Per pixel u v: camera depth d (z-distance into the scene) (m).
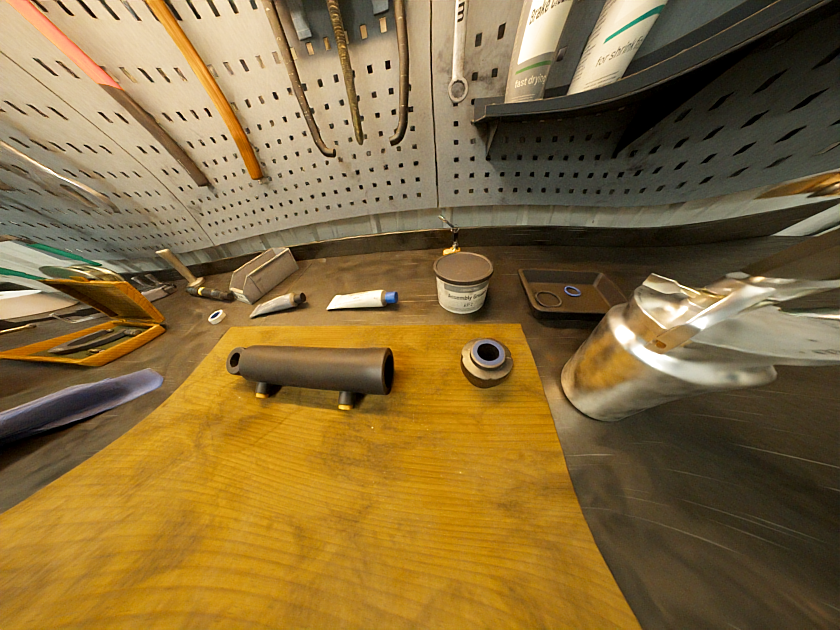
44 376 0.385
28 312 0.626
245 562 0.150
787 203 0.458
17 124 0.450
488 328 0.326
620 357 0.155
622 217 0.492
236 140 0.377
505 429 0.213
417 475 0.191
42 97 0.409
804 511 0.157
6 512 0.214
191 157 0.429
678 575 0.135
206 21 0.304
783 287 0.103
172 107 0.373
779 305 0.299
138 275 0.766
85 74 0.373
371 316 0.399
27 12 0.329
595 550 0.134
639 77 0.232
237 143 0.381
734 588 0.135
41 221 0.622
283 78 0.325
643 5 0.223
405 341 0.327
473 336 0.318
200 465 0.208
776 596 0.135
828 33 0.298
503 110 0.262
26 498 0.229
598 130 0.337
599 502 0.158
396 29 0.261
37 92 0.406
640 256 0.458
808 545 0.148
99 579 0.164
